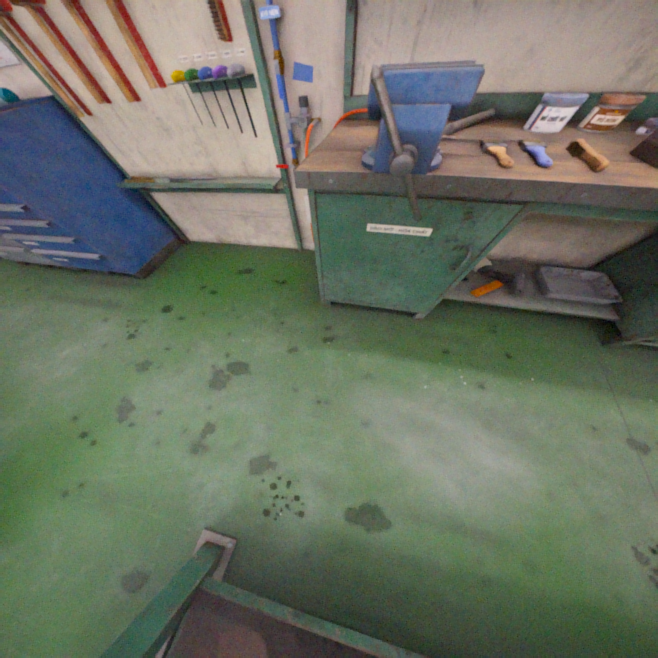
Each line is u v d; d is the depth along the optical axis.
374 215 0.591
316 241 0.741
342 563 0.652
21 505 0.782
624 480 0.718
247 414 0.942
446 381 0.971
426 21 0.520
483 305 1.201
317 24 0.571
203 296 1.373
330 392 0.978
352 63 0.613
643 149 0.433
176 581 0.524
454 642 0.544
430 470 0.782
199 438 0.895
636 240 0.972
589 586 0.583
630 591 0.571
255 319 1.240
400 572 0.631
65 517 0.755
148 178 1.138
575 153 0.446
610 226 0.940
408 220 0.583
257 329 1.200
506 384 0.944
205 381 1.042
